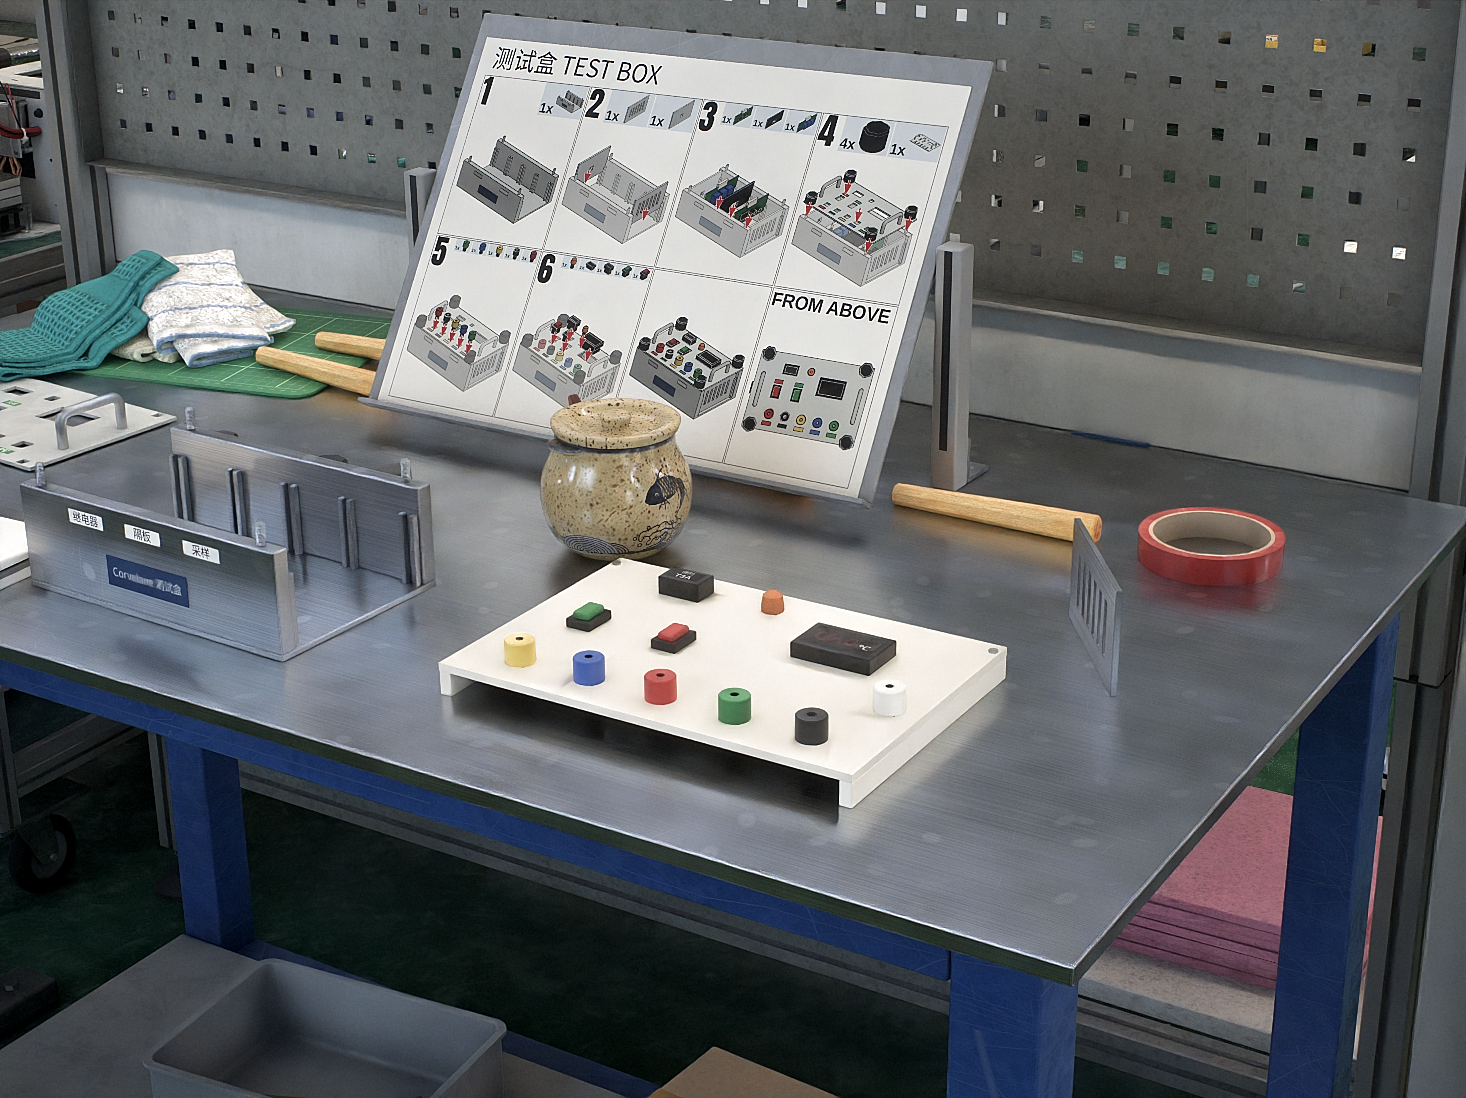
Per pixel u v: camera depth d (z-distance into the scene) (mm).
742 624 1370
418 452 1718
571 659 1326
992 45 1911
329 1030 2163
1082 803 1203
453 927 2770
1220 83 3691
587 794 1216
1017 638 1397
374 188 2314
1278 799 2402
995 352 2006
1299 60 1780
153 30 2404
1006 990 1139
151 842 2969
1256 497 1617
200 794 2287
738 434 1626
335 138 2320
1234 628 1408
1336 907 1655
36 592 1475
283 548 1355
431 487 1648
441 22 2203
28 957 2716
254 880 2877
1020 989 1134
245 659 1378
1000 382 2013
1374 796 1645
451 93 2224
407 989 2646
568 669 1313
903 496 1598
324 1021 2162
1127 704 1311
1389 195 1776
